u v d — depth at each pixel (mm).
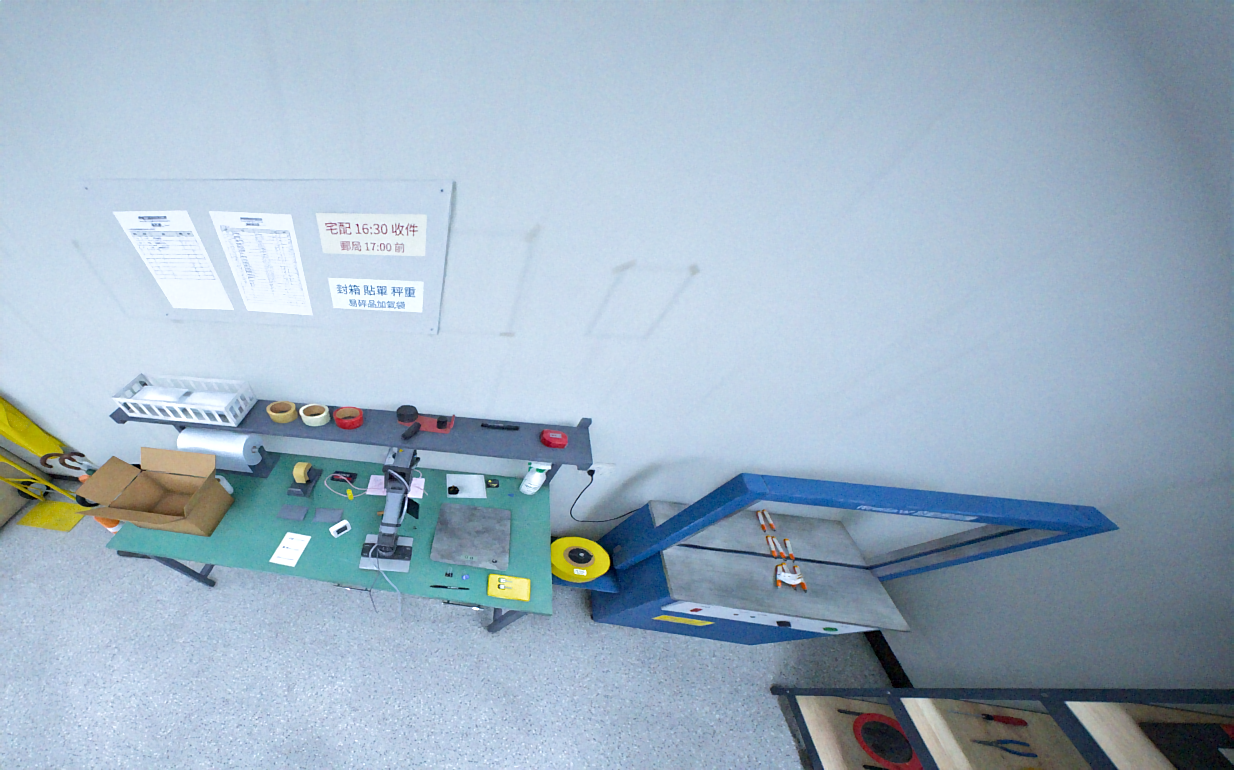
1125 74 556
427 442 1267
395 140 761
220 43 681
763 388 1136
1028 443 1154
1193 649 1134
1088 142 618
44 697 1878
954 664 1624
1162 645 1182
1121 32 527
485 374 1266
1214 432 1025
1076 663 1328
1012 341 905
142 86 751
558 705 1794
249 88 728
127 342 1415
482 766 1649
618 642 1976
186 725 1782
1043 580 1436
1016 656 1463
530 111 692
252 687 1882
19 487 2536
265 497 1671
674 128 681
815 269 840
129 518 1286
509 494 1642
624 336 1060
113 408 1848
